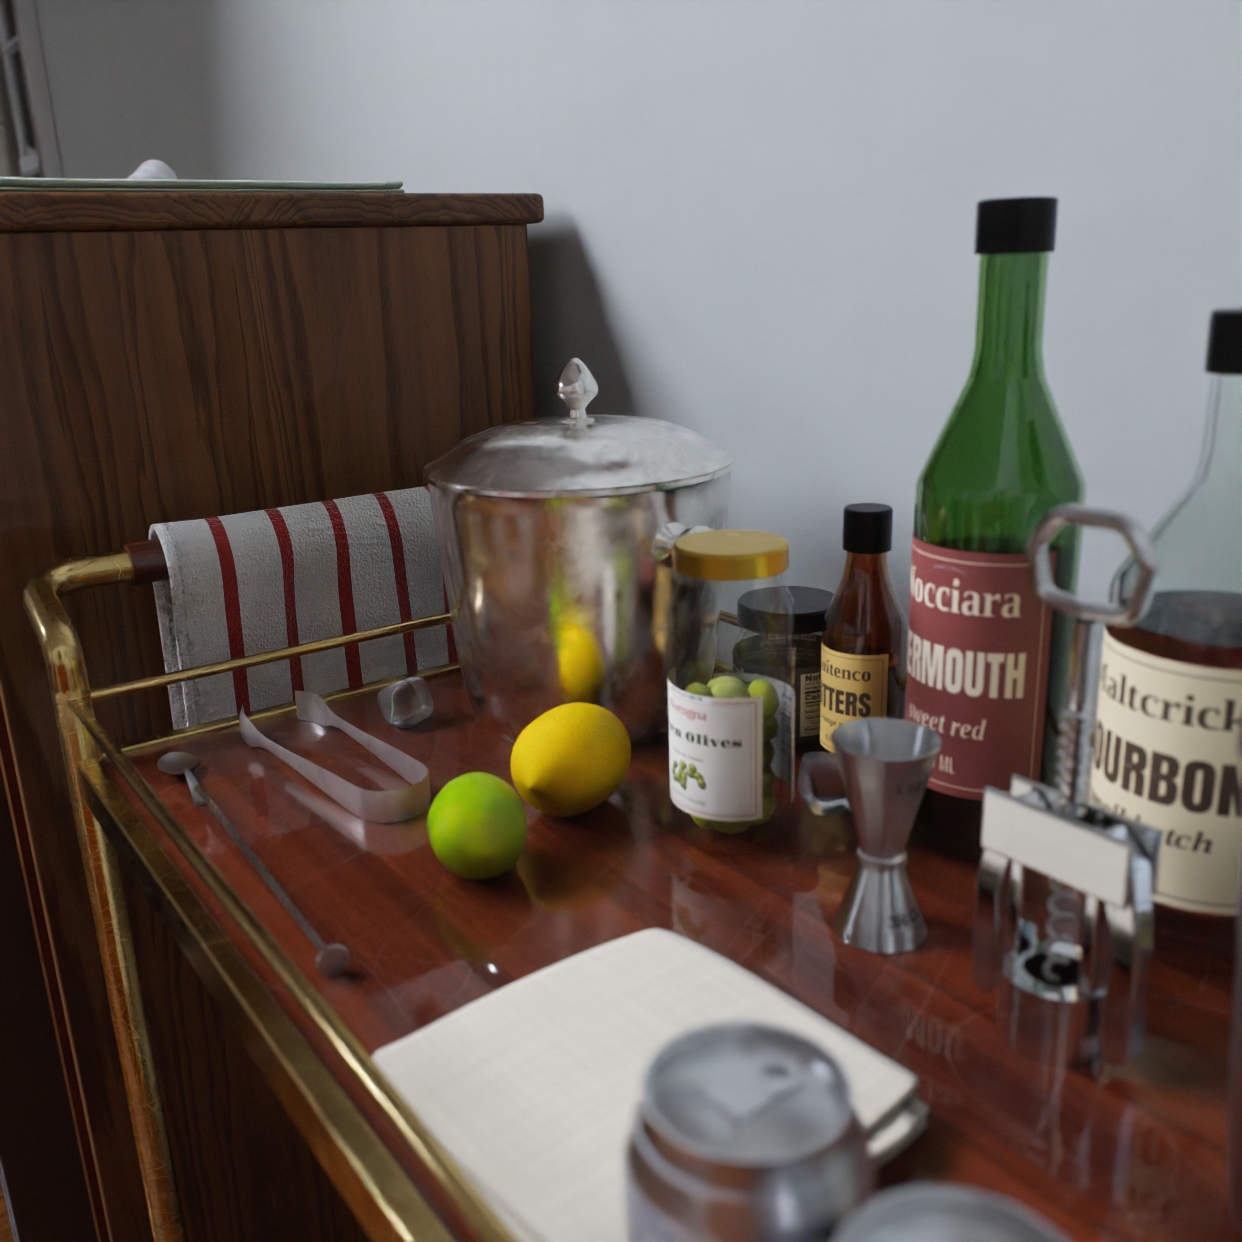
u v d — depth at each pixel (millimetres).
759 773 567
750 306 832
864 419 766
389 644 880
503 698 707
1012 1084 418
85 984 905
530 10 977
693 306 883
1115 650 471
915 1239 228
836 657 638
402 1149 397
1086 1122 398
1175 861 464
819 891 548
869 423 763
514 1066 414
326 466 925
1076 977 449
